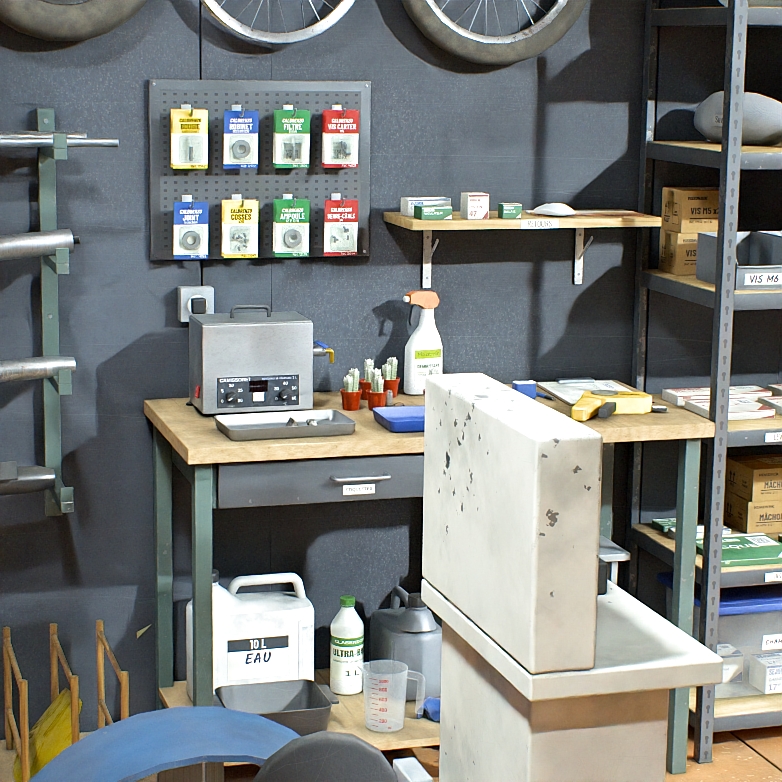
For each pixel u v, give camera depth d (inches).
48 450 180.17
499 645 106.87
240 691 177.38
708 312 199.45
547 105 189.86
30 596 183.50
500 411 106.02
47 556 183.26
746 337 201.33
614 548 190.34
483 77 187.34
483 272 191.14
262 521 189.09
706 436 175.46
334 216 182.45
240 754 101.98
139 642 187.63
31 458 181.03
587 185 192.74
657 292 197.27
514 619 103.71
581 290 194.69
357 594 193.58
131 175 178.85
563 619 101.69
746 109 184.42
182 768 104.80
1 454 180.10
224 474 163.39
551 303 193.97
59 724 173.36
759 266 179.00
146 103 178.02
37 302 178.45
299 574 191.30
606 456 196.42
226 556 188.65
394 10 183.42
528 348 194.14
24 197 176.29
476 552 109.44
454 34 182.21
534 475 99.87
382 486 167.92
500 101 188.32
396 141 185.91
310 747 44.70
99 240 179.09
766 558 185.03
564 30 185.52
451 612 114.41
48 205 175.91
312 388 176.31
